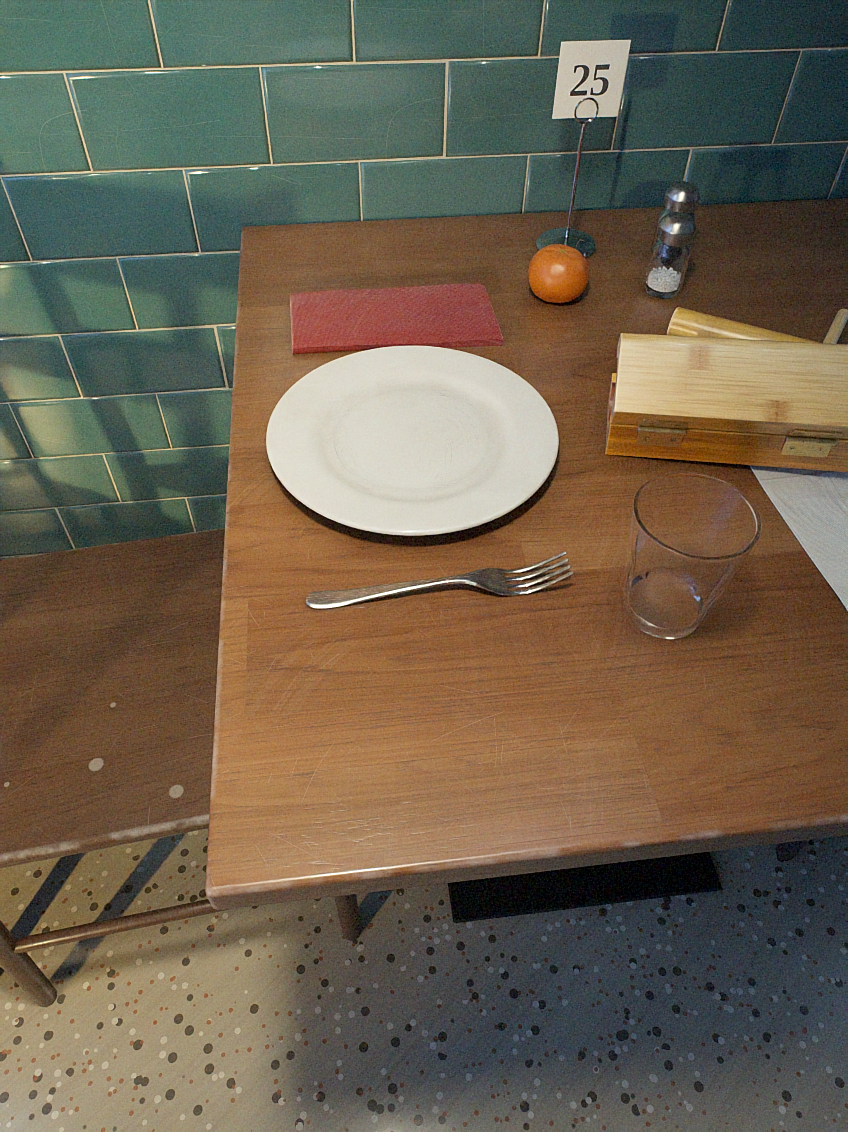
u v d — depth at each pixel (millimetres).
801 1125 1006
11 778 809
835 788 498
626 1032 1072
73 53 830
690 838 478
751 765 508
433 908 1176
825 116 970
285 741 516
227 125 898
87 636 927
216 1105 1014
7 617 944
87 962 1123
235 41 840
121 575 988
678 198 869
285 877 459
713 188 1020
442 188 979
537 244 946
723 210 1016
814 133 984
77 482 1248
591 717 529
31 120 871
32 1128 997
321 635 572
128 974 1113
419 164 955
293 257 927
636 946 1144
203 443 1221
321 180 955
